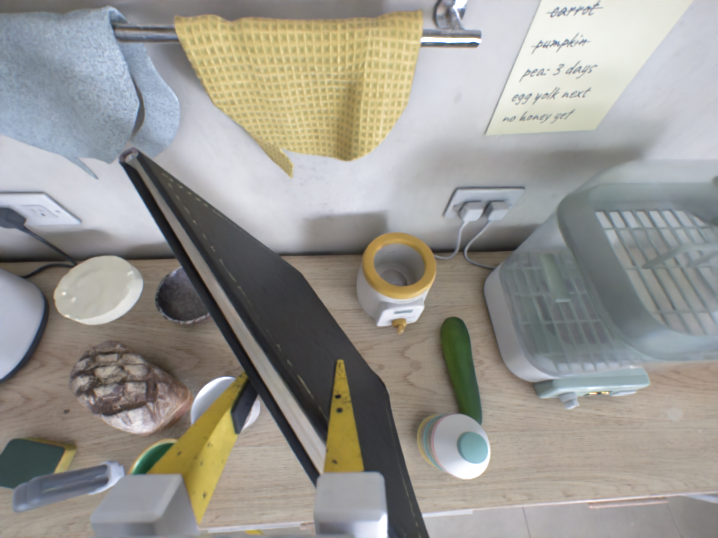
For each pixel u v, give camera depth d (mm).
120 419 386
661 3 270
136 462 390
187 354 522
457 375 487
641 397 517
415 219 550
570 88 337
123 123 261
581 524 1114
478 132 386
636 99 355
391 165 429
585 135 399
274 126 296
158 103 310
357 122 268
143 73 273
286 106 274
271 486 439
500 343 527
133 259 629
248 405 122
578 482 456
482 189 477
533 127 380
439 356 537
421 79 322
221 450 102
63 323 539
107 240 563
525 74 321
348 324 558
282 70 246
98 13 218
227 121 355
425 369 526
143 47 252
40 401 480
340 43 228
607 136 402
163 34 228
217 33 225
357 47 229
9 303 470
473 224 574
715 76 334
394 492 140
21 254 591
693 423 501
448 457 348
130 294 467
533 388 517
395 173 444
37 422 466
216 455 98
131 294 469
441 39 240
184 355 521
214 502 428
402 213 532
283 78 252
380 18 230
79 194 451
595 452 476
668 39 298
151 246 588
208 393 421
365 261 466
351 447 89
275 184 452
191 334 539
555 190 496
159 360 516
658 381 531
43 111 269
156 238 565
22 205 456
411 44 237
